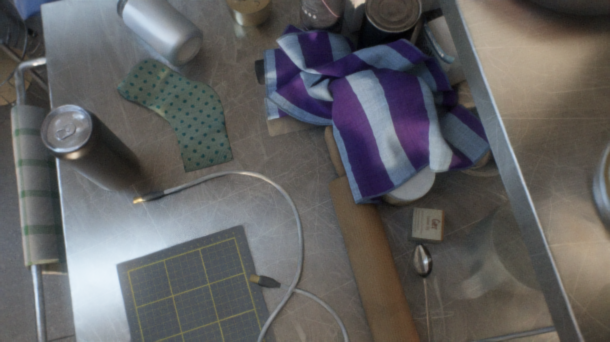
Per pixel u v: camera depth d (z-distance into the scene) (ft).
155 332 2.202
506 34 0.906
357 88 2.218
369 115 2.201
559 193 0.825
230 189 2.389
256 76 2.507
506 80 0.881
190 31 2.396
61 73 2.560
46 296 5.138
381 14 2.229
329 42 2.441
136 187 2.394
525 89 0.876
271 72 2.479
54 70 2.565
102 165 2.052
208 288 2.253
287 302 2.245
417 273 2.243
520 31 0.907
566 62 0.890
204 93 2.516
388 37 2.241
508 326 2.212
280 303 2.205
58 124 1.907
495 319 2.220
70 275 2.283
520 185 0.838
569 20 0.913
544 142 0.849
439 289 2.257
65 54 2.590
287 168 2.416
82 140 1.889
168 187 2.393
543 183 0.830
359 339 2.200
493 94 0.874
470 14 0.917
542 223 0.811
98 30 2.627
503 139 0.861
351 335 2.205
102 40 2.611
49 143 1.890
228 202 2.372
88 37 2.616
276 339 2.202
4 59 5.300
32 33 5.871
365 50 2.280
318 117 2.419
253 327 2.206
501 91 0.875
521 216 0.859
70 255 2.308
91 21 2.642
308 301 2.246
